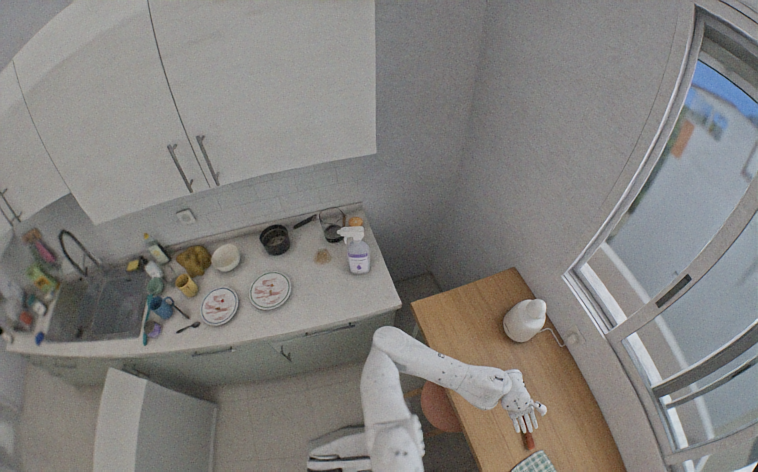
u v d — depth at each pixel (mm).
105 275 1035
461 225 1553
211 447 1122
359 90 657
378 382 510
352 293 1069
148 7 308
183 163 629
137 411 695
